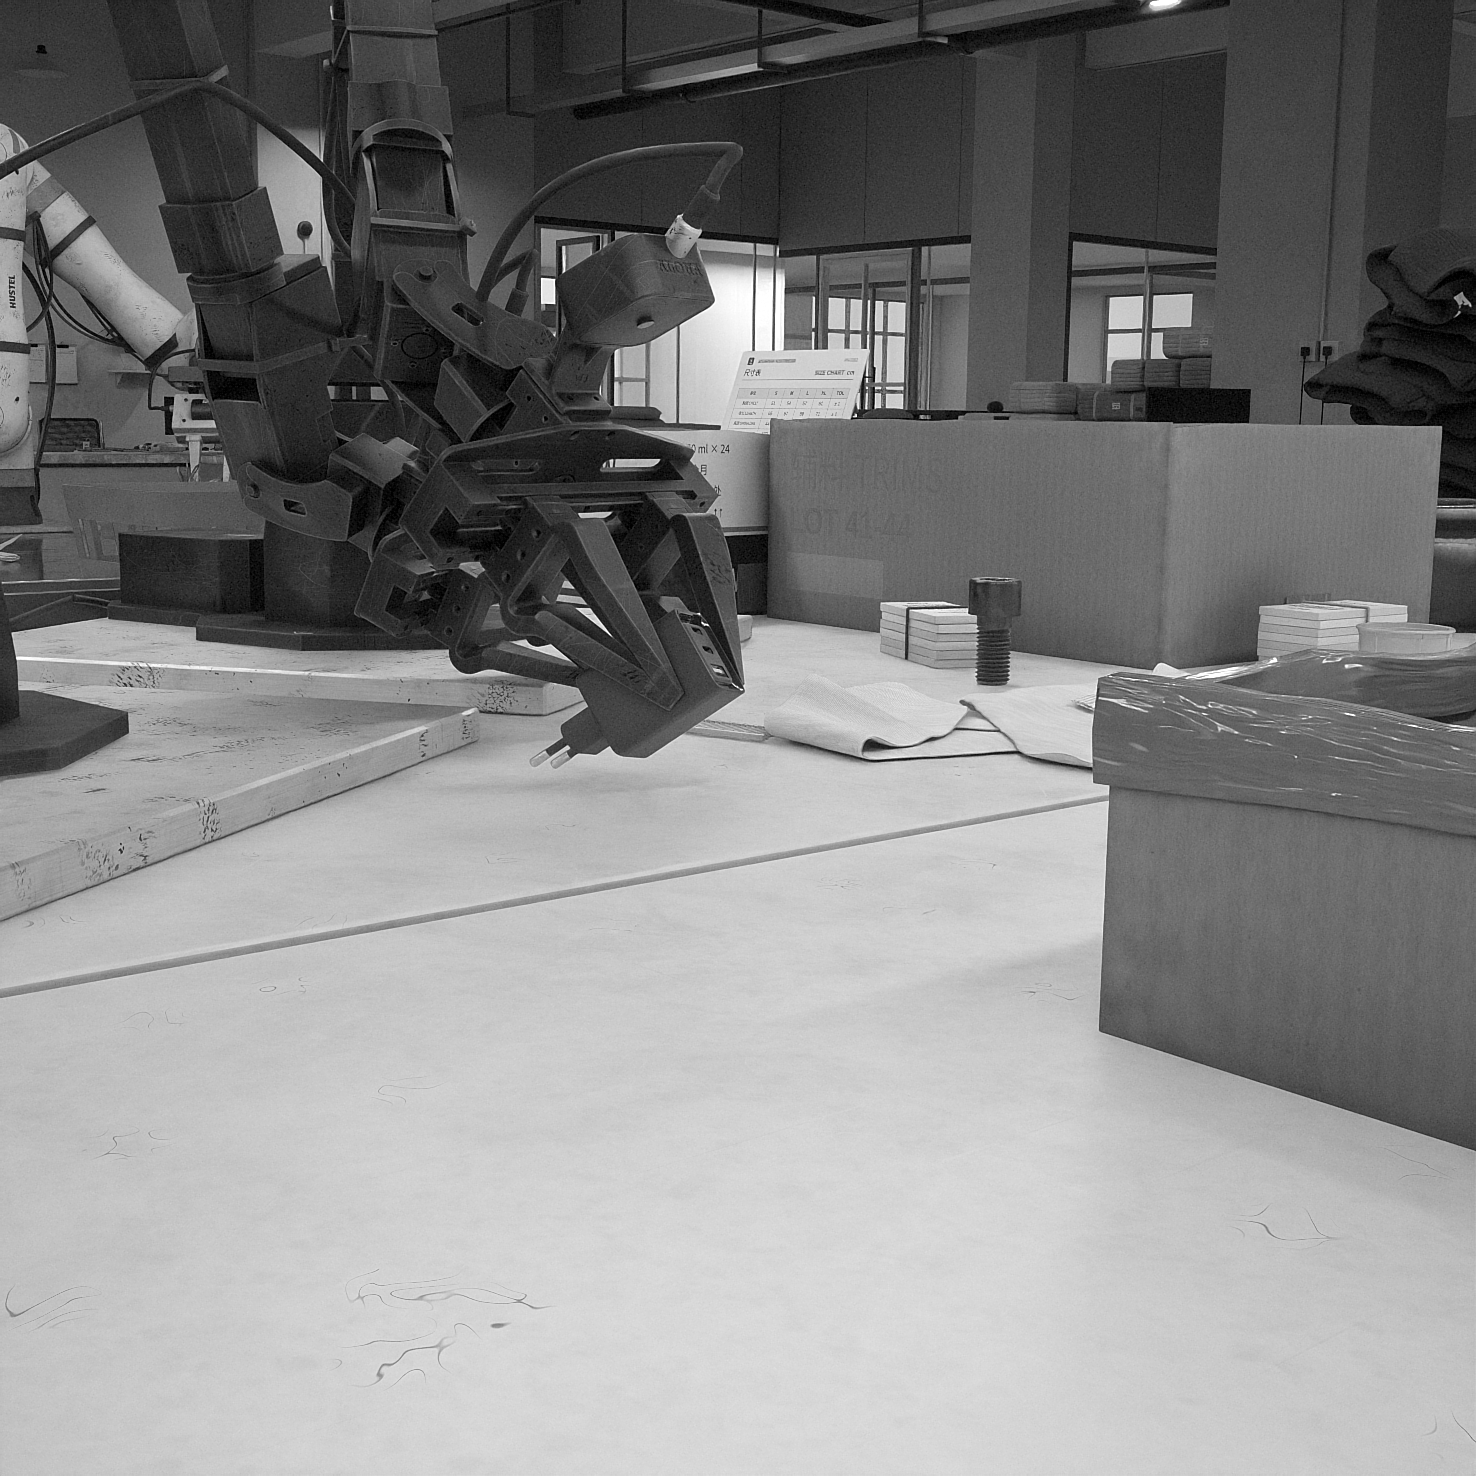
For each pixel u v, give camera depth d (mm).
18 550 2918
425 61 923
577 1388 306
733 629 792
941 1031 487
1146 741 464
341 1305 333
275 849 679
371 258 835
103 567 1650
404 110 893
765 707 1028
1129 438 1202
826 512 1429
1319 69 8471
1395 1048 423
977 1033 486
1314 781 430
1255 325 8833
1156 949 472
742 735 920
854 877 649
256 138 15792
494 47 17224
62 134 849
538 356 809
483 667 939
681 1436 292
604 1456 286
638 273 739
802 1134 416
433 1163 397
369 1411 298
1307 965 439
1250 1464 286
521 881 637
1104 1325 330
